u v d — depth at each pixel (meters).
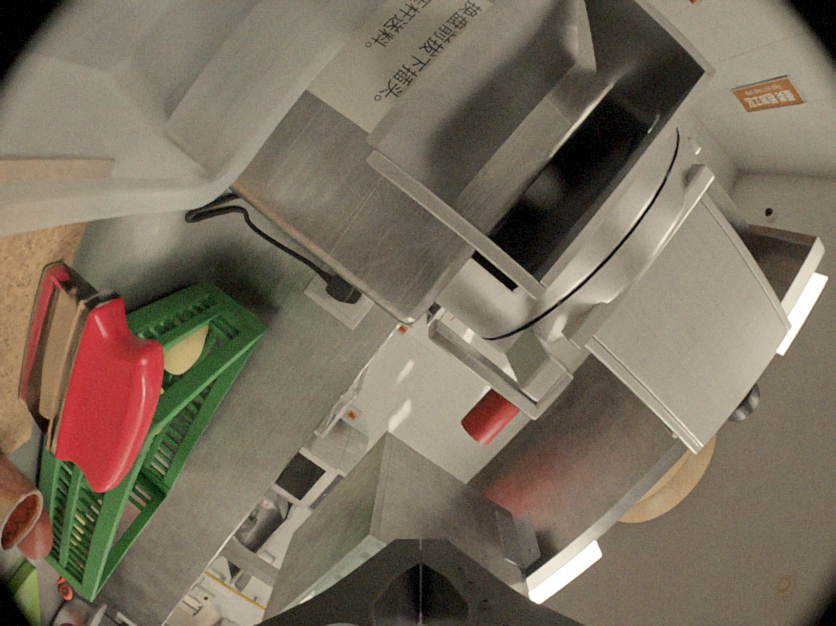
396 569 0.122
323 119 0.229
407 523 0.525
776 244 0.558
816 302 1.751
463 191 0.240
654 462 0.564
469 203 0.242
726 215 0.599
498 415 0.250
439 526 0.565
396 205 0.243
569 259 0.160
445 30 0.213
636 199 0.228
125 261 0.329
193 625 4.865
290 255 0.599
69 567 0.373
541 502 0.736
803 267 0.449
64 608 0.617
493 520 0.677
